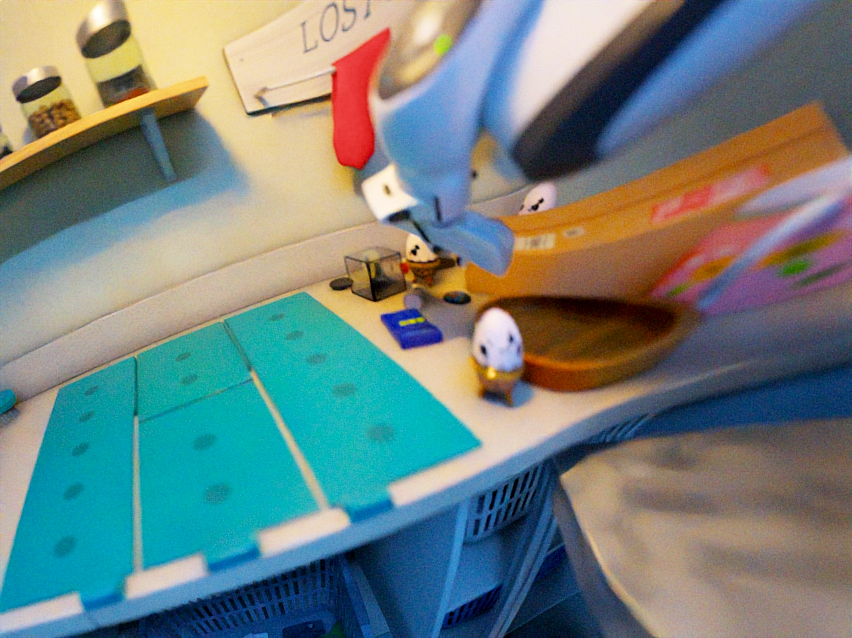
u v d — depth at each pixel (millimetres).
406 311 572
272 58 511
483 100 245
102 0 465
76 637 1179
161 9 475
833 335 285
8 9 464
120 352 871
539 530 428
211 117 593
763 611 221
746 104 653
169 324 843
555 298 419
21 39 481
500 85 232
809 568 232
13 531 548
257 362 626
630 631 241
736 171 389
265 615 1304
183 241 754
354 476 389
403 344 511
